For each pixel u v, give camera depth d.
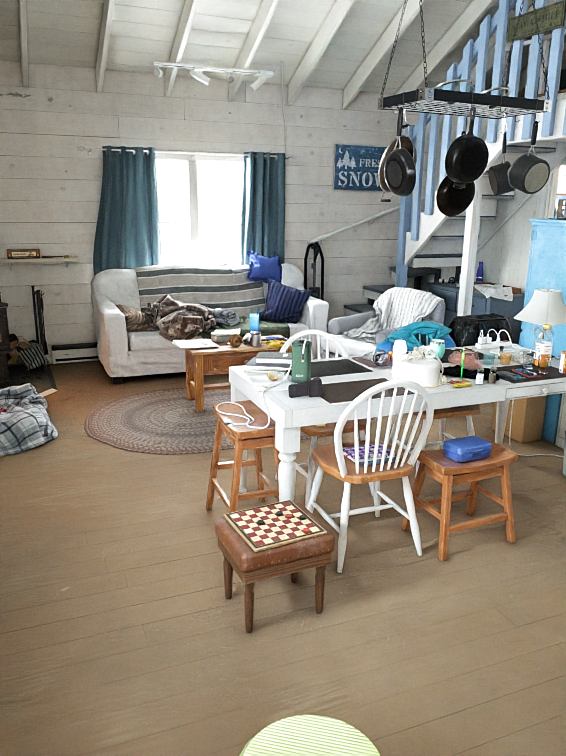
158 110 6.274
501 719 2.116
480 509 3.561
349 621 2.600
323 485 3.831
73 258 6.192
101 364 6.499
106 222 6.232
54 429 4.639
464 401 3.182
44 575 2.881
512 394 3.292
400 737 2.040
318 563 2.549
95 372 6.202
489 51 6.642
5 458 4.151
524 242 6.258
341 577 2.902
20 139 5.887
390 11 5.849
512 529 3.205
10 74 5.731
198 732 2.047
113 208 6.297
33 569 2.926
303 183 7.028
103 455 4.224
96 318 6.111
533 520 3.446
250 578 2.432
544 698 2.208
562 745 2.017
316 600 2.629
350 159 7.139
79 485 3.782
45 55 5.702
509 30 5.044
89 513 3.450
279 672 2.313
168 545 3.146
